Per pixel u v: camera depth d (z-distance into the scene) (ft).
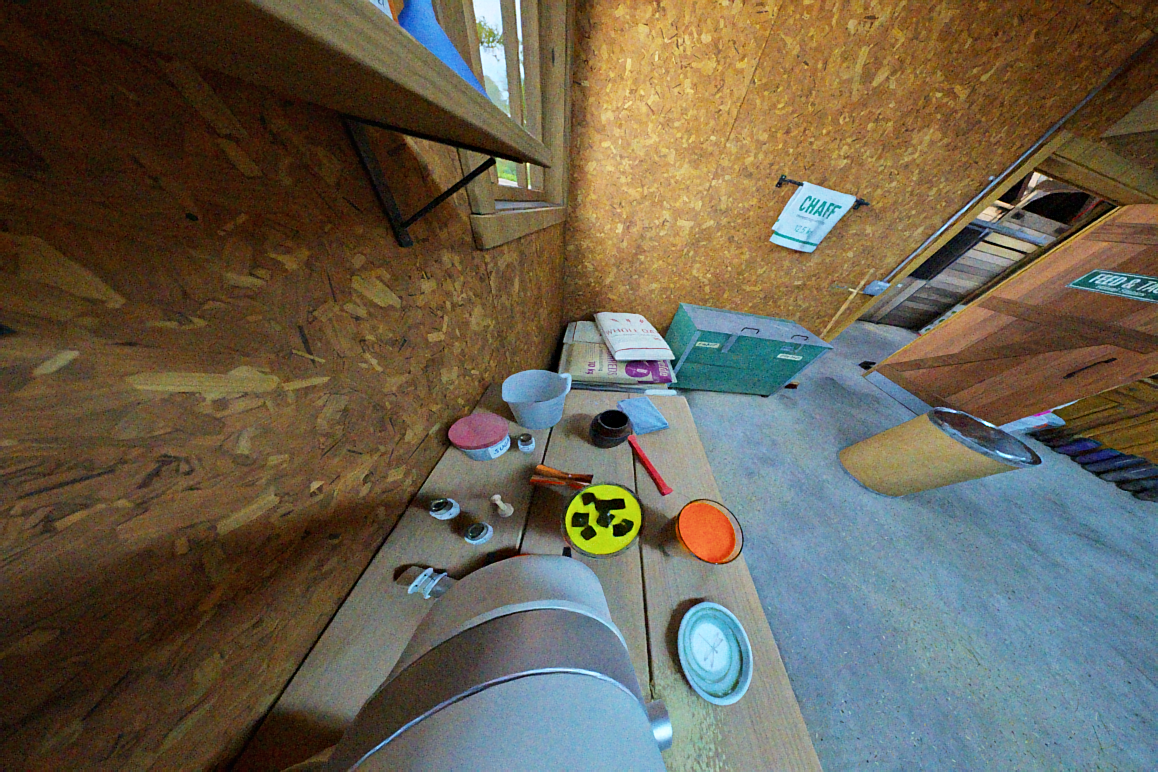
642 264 5.241
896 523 4.398
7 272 0.339
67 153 0.364
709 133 3.707
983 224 13.297
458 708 0.167
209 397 0.540
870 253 5.345
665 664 0.977
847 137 3.835
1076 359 5.428
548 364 5.095
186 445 0.519
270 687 0.755
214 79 0.482
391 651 0.878
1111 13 3.065
